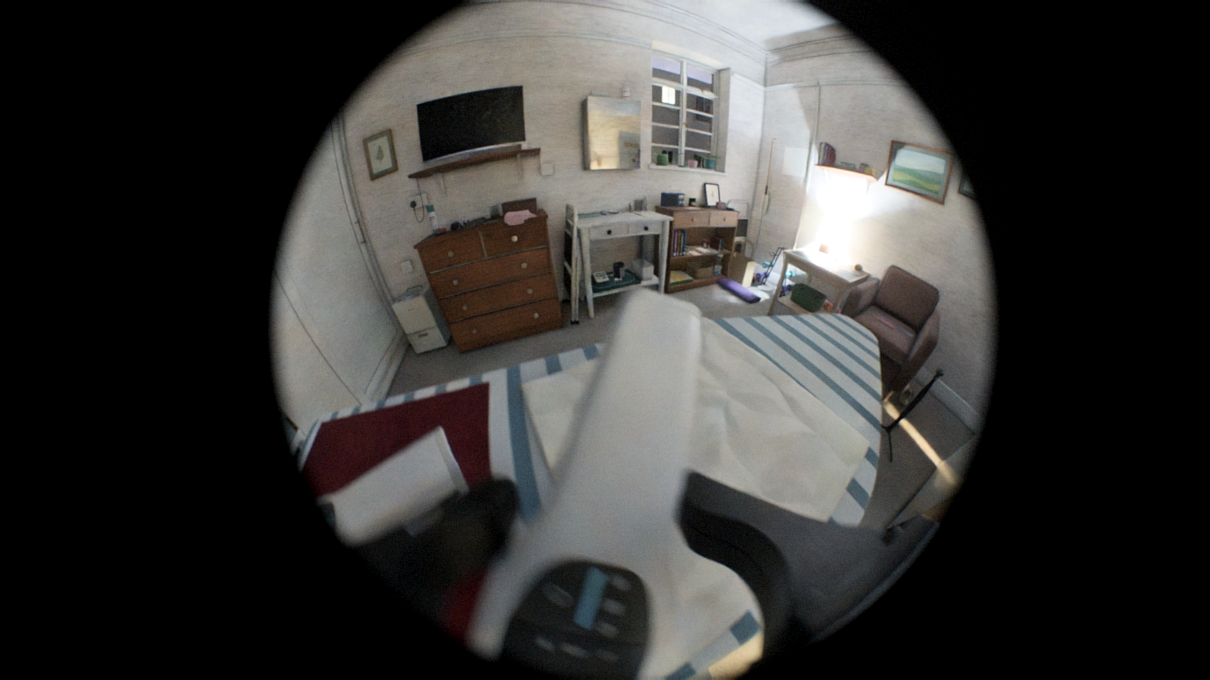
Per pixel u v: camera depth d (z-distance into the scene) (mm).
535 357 1525
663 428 76
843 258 1681
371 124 702
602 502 59
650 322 102
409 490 90
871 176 1092
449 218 1370
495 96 959
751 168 2195
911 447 765
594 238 1581
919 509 389
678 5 880
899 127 781
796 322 349
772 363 269
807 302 1690
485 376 252
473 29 658
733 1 726
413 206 1150
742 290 2243
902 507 535
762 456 174
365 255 1088
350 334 893
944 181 649
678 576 104
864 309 1351
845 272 1355
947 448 650
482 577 91
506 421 205
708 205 2116
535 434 196
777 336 318
